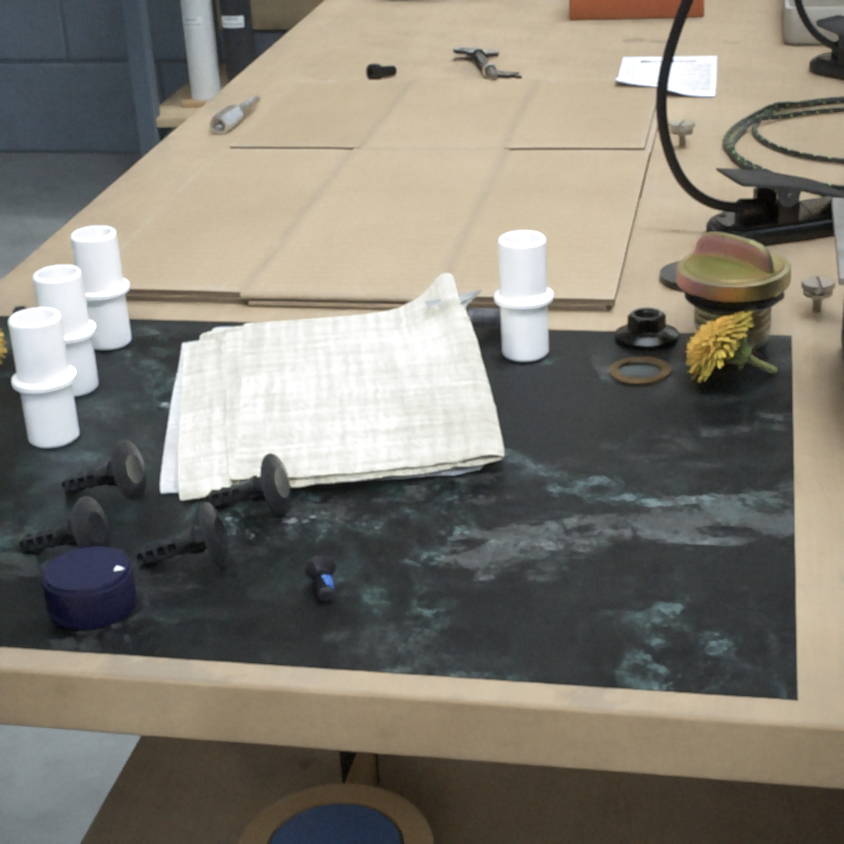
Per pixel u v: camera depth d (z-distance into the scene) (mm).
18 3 3898
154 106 3353
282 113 1171
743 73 1233
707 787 1016
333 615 582
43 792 1784
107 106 3967
